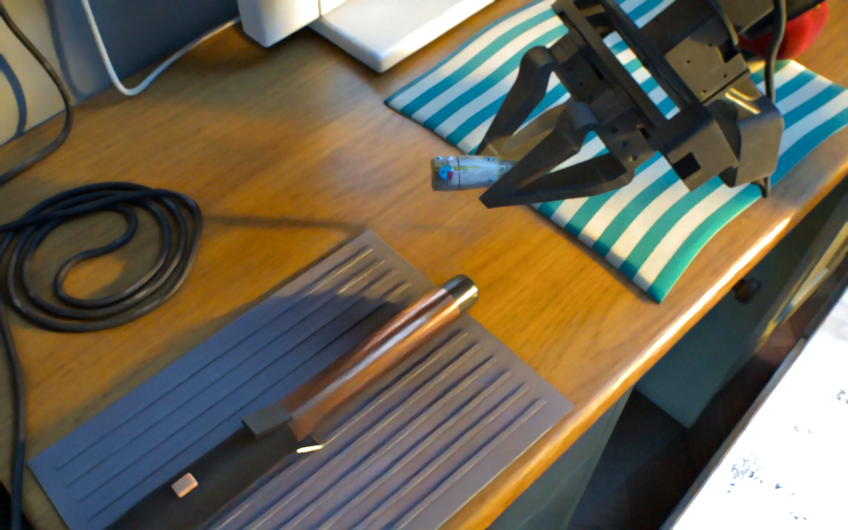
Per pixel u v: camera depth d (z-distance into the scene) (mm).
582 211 557
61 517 449
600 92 428
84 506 450
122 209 576
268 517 440
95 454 468
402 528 434
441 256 544
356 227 562
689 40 375
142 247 561
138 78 667
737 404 1314
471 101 628
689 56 382
